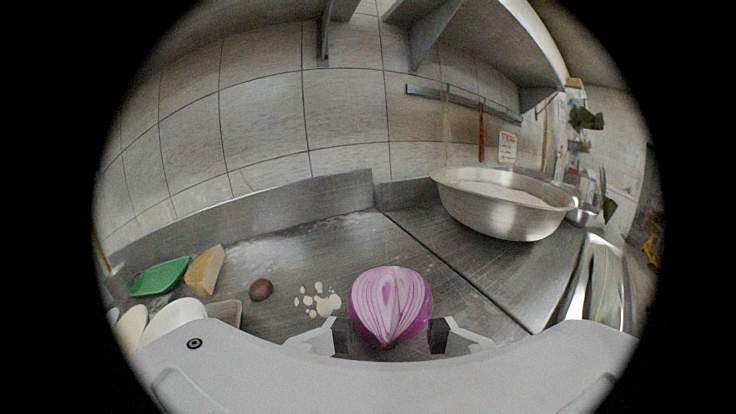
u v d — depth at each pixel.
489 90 0.466
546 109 0.690
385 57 0.308
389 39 0.284
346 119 0.349
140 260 0.161
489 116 0.513
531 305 0.149
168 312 0.077
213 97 0.191
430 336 0.086
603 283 0.103
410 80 0.359
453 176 0.455
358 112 0.352
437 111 0.427
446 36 0.289
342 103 0.329
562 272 0.176
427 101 0.403
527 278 0.191
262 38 0.174
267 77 0.233
